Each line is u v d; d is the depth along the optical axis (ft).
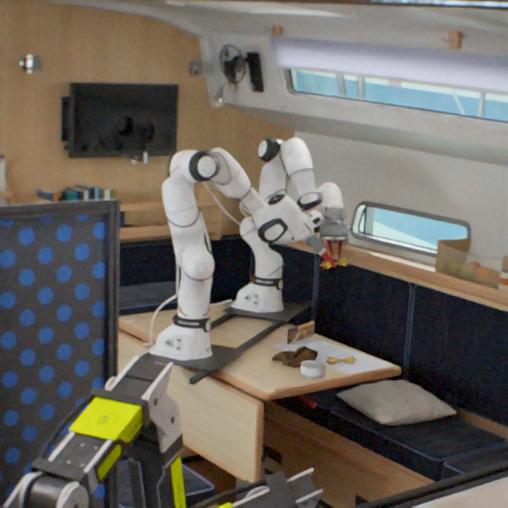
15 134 14.006
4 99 13.760
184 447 15.047
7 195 13.862
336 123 14.449
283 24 13.450
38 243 5.477
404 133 13.436
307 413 14.054
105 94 14.405
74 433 4.173
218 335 13.148
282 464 14.565
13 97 13.838
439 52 12.203
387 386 13.684
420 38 11.932
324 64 13.769
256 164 16.810
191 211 11.366
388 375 12.179
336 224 12.908
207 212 16.109
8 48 13.593
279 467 14.633
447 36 11.491
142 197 15.601
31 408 5.703
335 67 13.595
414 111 12.989
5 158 14.005
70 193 14.479
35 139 14.222
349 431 13.395
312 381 11.453
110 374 5.913
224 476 14.930
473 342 13.386
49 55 14.011
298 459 14.248
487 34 10.859
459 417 14.099
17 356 5.566
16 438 5.687
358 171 16.209
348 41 13.089
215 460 11.799
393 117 13.297
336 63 13.592
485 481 2.147
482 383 13.358
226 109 16.156
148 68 15.076
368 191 16.099
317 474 13.951
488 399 13.315
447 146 13.382
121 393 4.360
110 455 4.102
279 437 14.535
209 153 11.255
